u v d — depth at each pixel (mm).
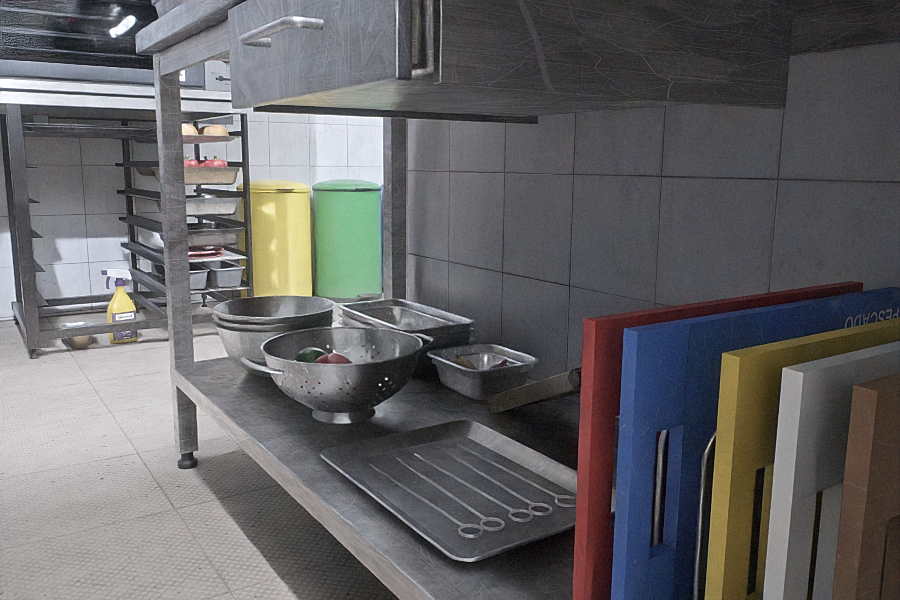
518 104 1039
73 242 3144
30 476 1554
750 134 1049
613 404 641
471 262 1639
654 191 1200
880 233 914
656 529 670
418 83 775
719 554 532
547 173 1409
